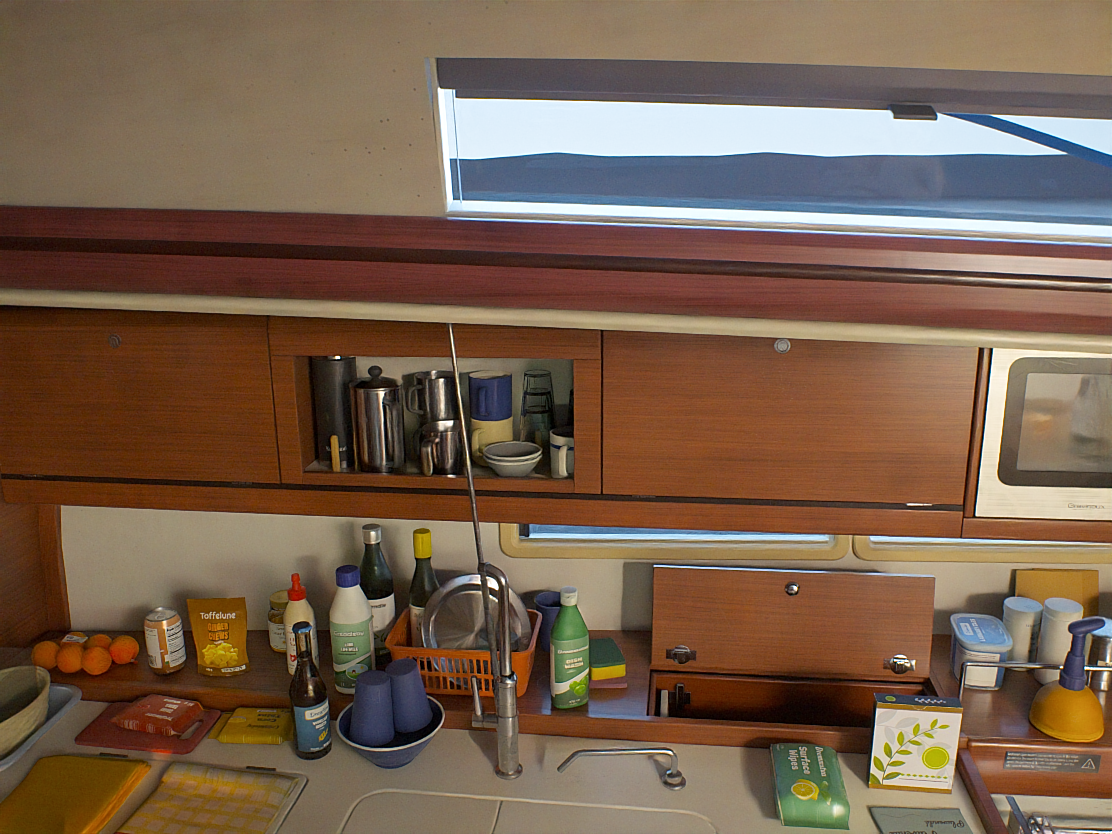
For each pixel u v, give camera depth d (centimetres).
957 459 149.0
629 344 151.2
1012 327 99.7
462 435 137.6
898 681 185.0
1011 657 168.7
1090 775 146.5
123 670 172.4
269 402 161.9
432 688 163.4
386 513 164.3
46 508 183.3
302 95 96.8
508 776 145.1
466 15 89.6
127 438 167.3
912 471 150.5
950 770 138.6
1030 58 87.4
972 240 97.2
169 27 93.0
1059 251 96.3
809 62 89.9
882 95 91.3
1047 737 148.1
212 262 104.6
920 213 170.7
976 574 180.7
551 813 137.3
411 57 93.4
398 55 93.4
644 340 150.7
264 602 187.8
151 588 187.1
